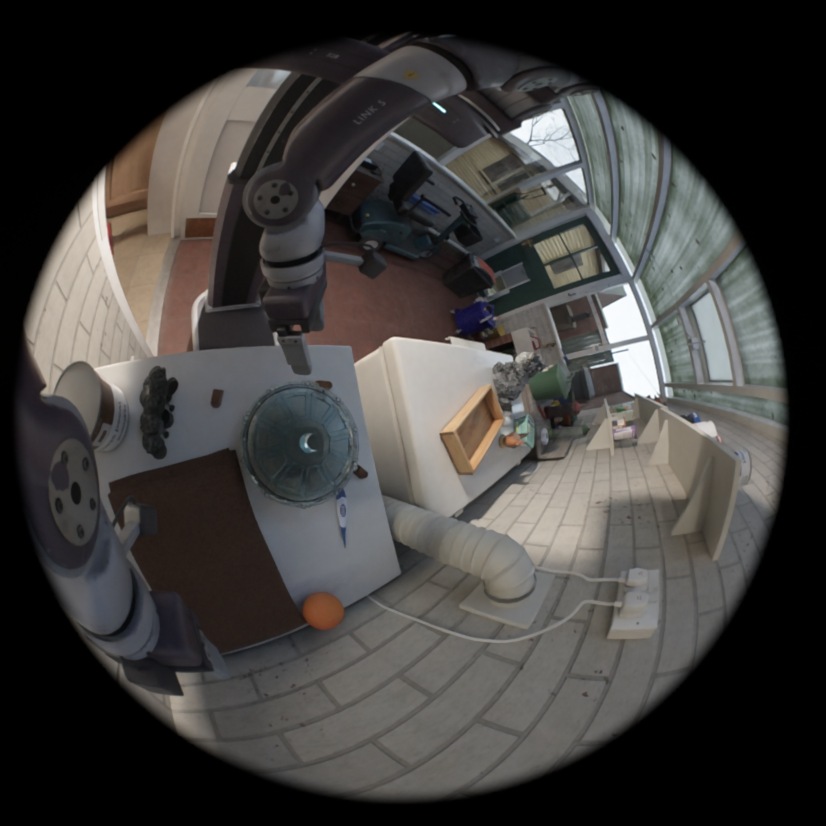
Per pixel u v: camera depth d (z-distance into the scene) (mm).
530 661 181
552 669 147
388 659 254
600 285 1766
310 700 153
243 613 246
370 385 686
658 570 177
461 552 382
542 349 2495
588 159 723
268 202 113
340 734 91
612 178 603
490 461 821
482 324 2172
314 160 92
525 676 156
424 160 934
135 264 533
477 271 2096
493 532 396
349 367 490
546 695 105
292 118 152
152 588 154
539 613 275
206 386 299
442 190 1562
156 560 176
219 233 404
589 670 109
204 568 230
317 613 293
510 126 146
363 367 699
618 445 951
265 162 252
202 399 293
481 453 702
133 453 199
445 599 397
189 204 524
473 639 266
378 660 253
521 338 2324
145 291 627
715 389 513
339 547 413
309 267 189
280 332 231
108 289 187
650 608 123
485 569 341
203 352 297
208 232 802
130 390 203
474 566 359
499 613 304
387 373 642
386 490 707
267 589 286
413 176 1034
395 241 1708
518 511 709
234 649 197
